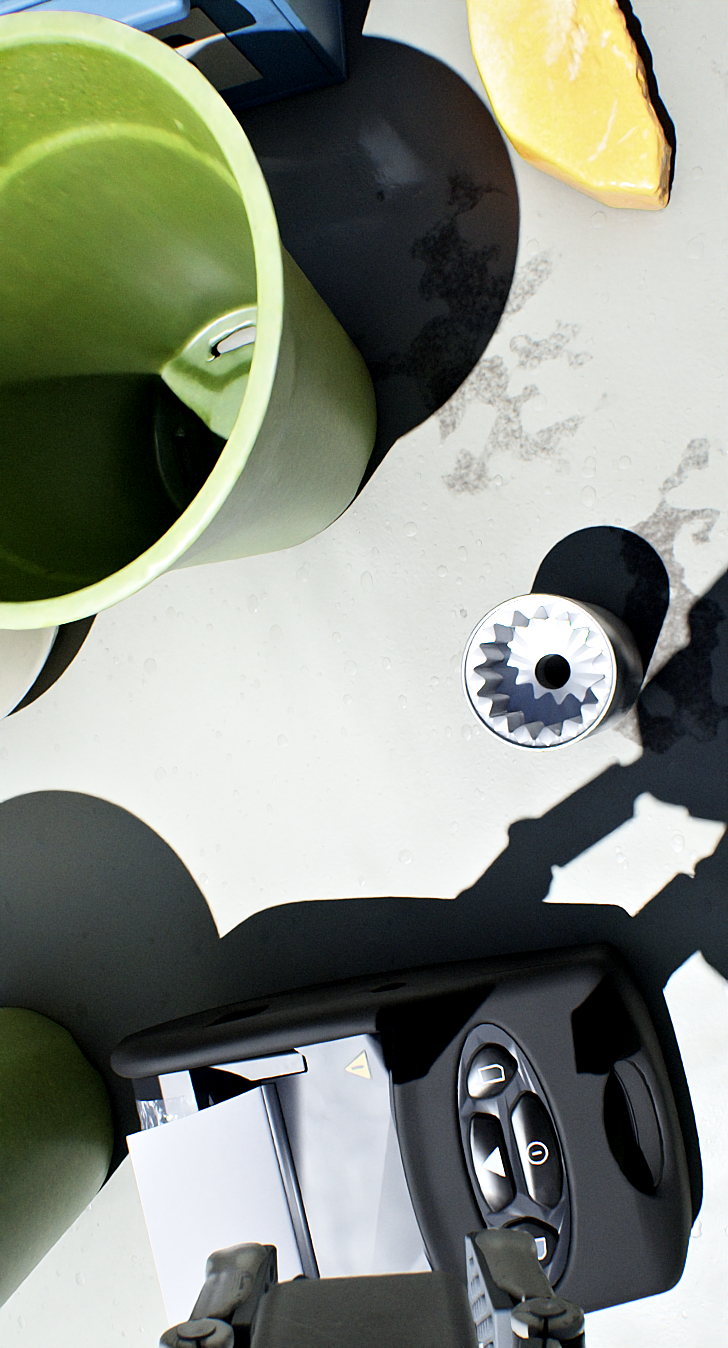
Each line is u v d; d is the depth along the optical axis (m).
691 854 0.282
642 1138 0.274
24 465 0.280
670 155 0.273
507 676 0.269
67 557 0.261
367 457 0.300
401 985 0.292
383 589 0.309
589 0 0.268
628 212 0.281
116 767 0.343
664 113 0.276
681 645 0.281
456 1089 0.268
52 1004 0.356
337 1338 0.107
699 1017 0.284
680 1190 0.270
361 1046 0.270
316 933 0.321
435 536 0.303
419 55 0.298
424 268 0.300
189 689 0.332
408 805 0.309
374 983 0.298
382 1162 0.269
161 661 0.335
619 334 0.283
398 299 0.303
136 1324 0.350
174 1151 0.262
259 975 0.328
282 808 0.323
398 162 0.301
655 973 0.287
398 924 0.312
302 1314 0.113
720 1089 0.283
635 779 0.287
